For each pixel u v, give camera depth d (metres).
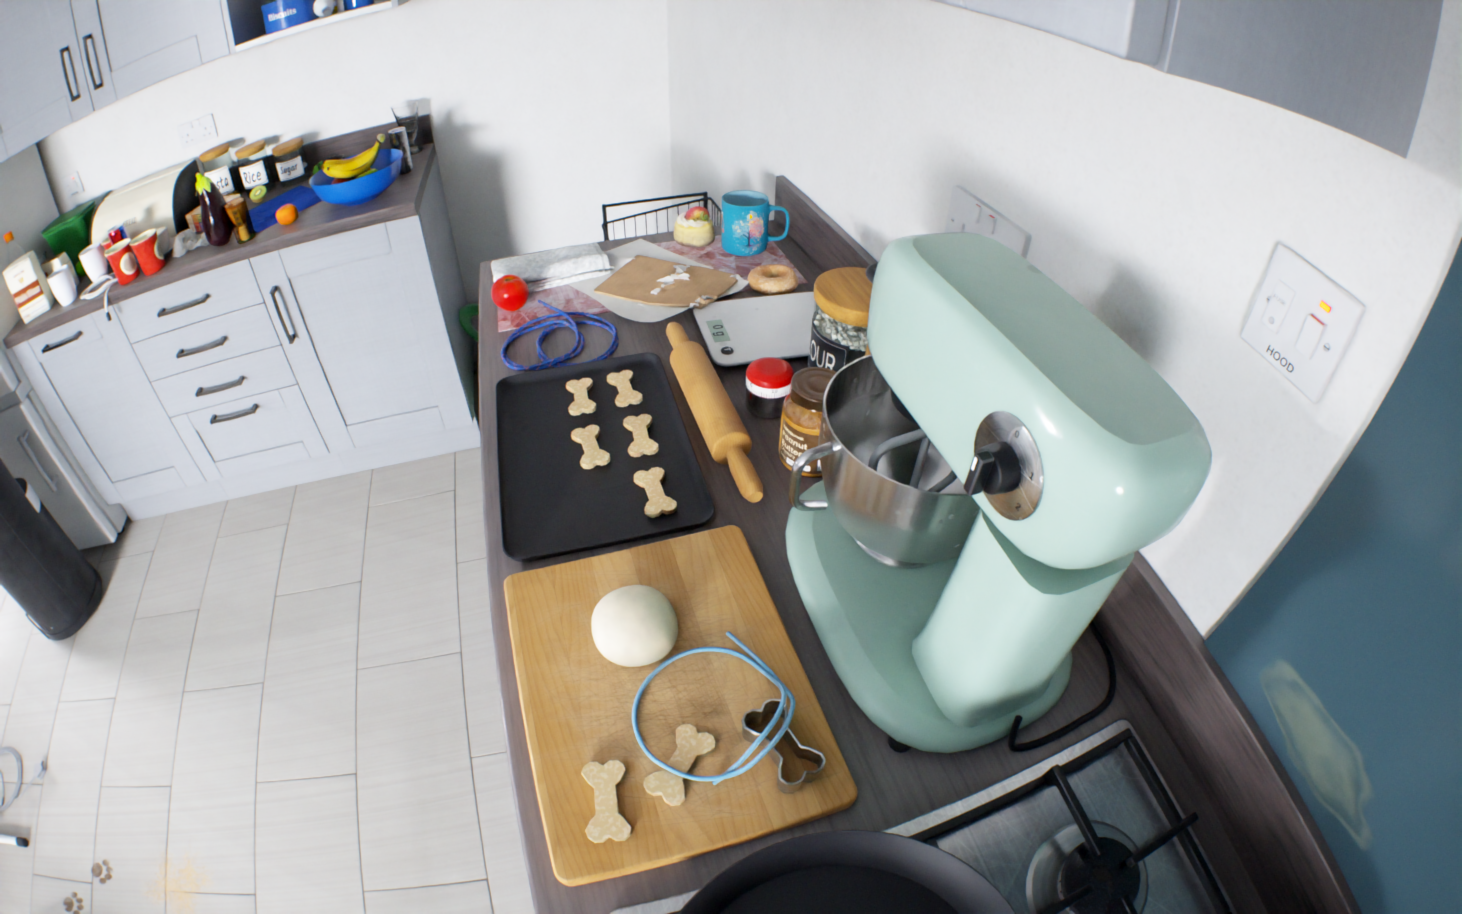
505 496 0.750
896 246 0.486
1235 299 0.409
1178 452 0.314
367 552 1.814
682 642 0.601
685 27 1.695
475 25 1.699
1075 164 0.546
